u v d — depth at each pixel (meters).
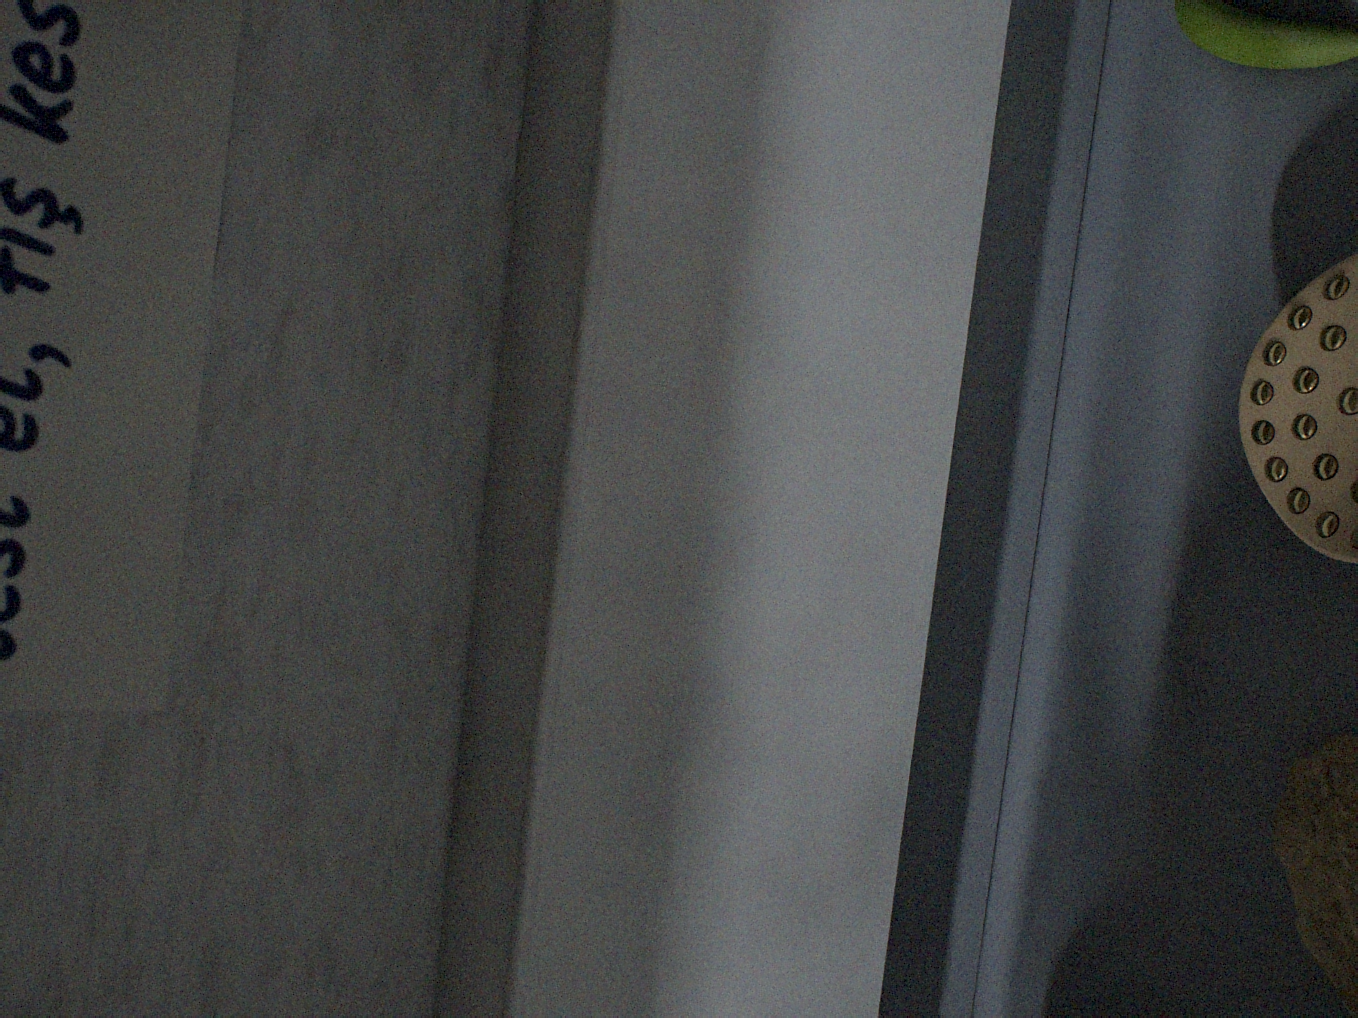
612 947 0.222
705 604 0.223
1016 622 0.341
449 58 0.248
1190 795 0.285
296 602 0.246
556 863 0.213
